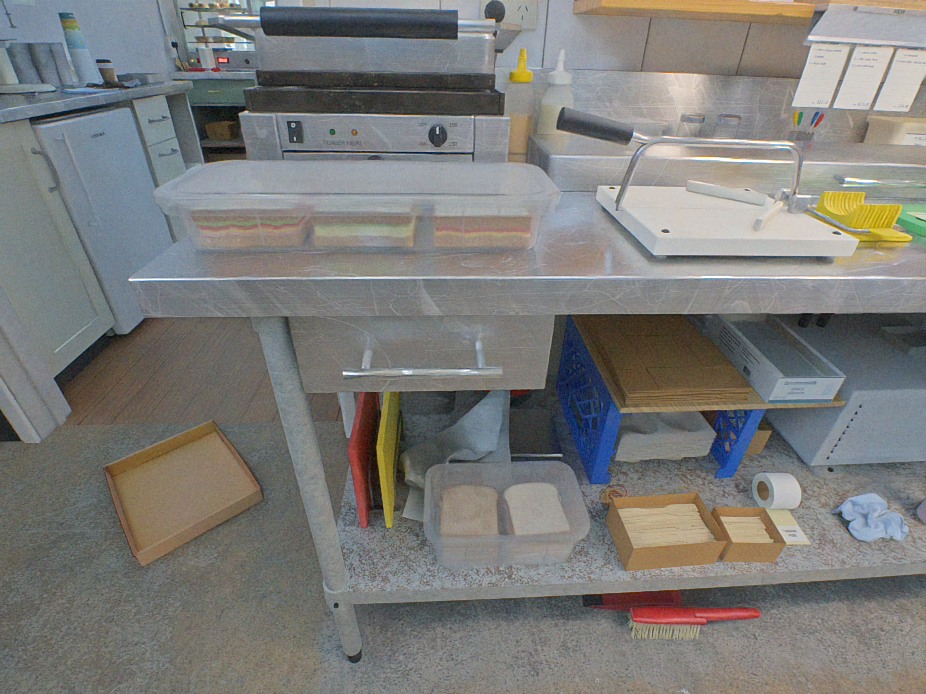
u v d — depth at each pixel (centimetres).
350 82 63.5
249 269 44.1
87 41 246.6
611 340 95.5
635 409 82.9
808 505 96.4
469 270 45.0
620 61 97.1
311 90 61.6
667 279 45.0
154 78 229.4
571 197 68.3
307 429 59.4
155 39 308.2
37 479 132.9
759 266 47.7
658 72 94.8
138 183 200.1
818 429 101.3
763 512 88.7
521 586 81.0
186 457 141.5
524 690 91.9
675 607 100.6
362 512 86.1
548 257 48.3
